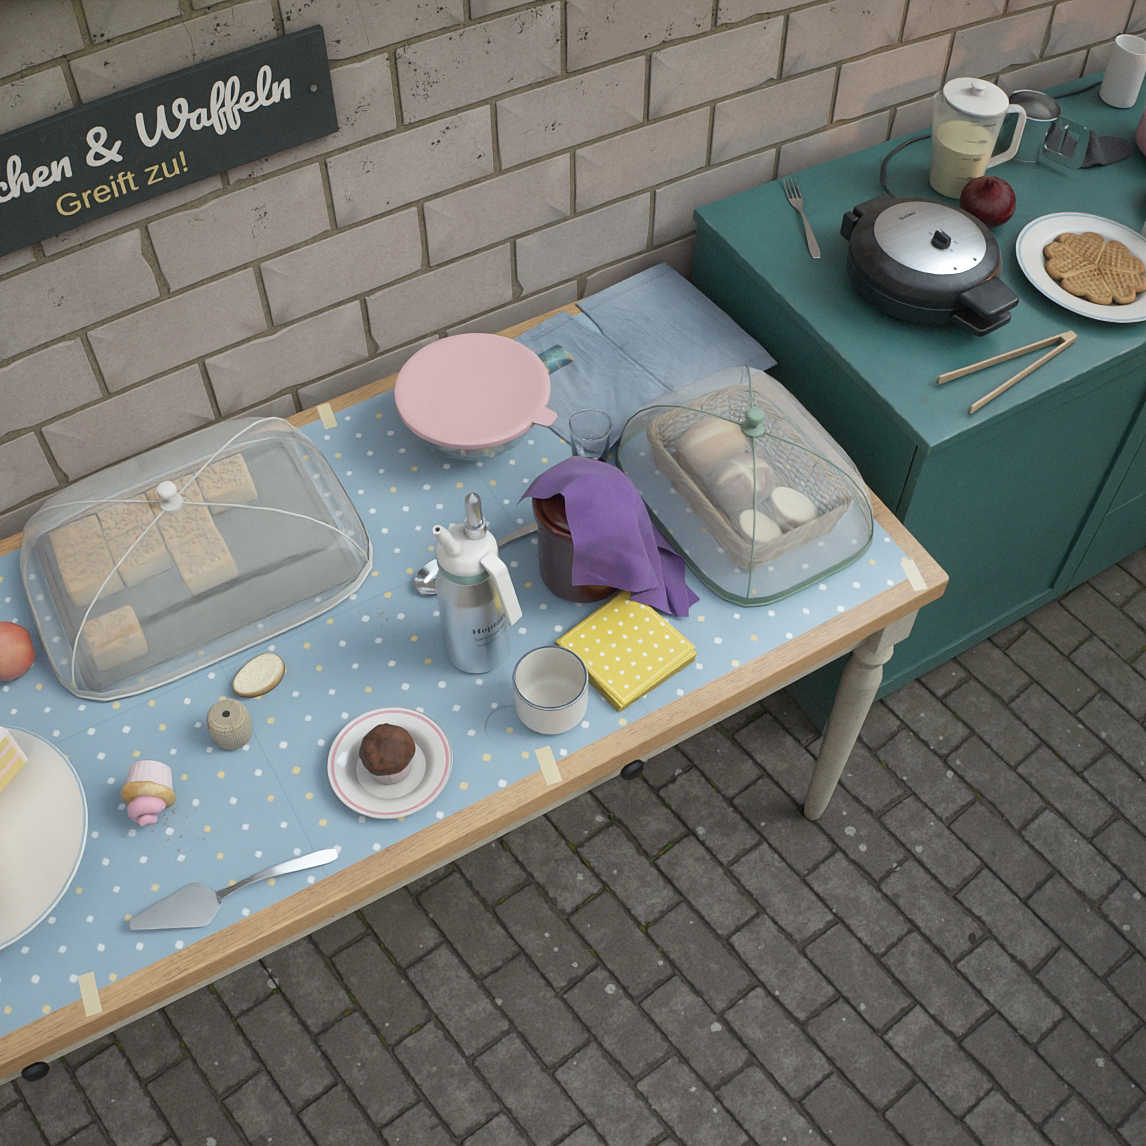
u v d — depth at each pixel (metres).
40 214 1.419
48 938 1.398
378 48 1.511
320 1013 2.105
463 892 2.230
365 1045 2.073
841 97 1.991
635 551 1.558
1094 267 1.870
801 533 1.642
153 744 1.544
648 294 1.994
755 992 2.119
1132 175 2.039
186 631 1.639
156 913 1.404
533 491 1.571
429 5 1.497
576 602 1.649
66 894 1.429
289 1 1.398
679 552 1.698
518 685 1.548
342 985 2.137
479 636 1.525
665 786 2.346
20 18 1.243
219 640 1.586
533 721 1.518
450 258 1.833
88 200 1.440
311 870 1.448
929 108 2.120
